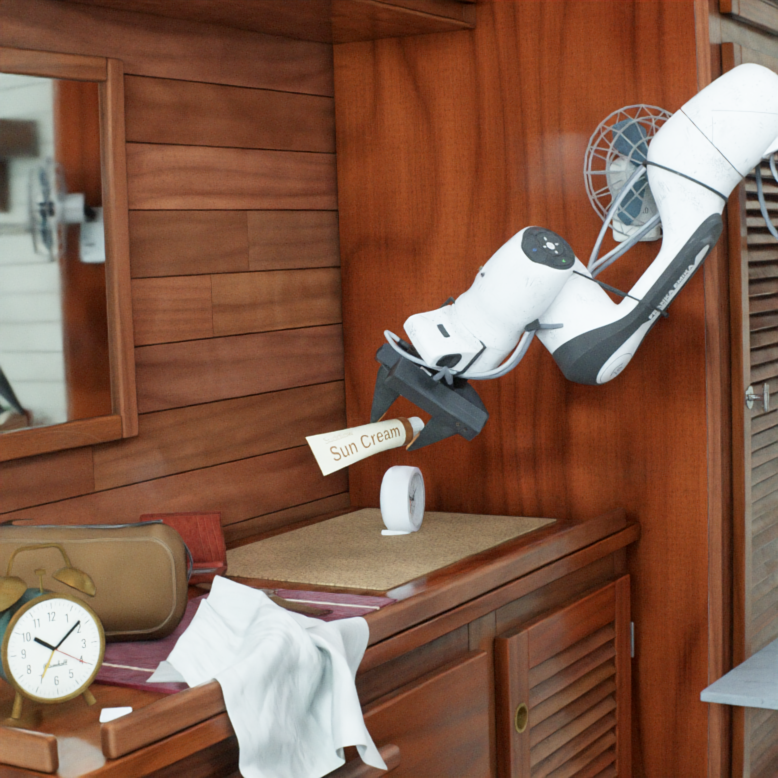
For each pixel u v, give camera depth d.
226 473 2.179
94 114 1.903
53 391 1.852
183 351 2.089
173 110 2.058
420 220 2.345
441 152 2.315
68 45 1.873
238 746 1.410
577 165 2.208
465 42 2.276
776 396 2.341
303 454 2.348
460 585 1.735
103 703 1.391
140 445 2.014
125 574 1.562
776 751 2.375
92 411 1.914
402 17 2.129
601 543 2.087
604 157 2.186
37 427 1.820
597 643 2.096
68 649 1.349
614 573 2.192
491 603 1.803
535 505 2.296
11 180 1.780
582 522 2.231
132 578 1.564
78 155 1.880
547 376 2.266
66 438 1.858
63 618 1.345
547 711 1.961
